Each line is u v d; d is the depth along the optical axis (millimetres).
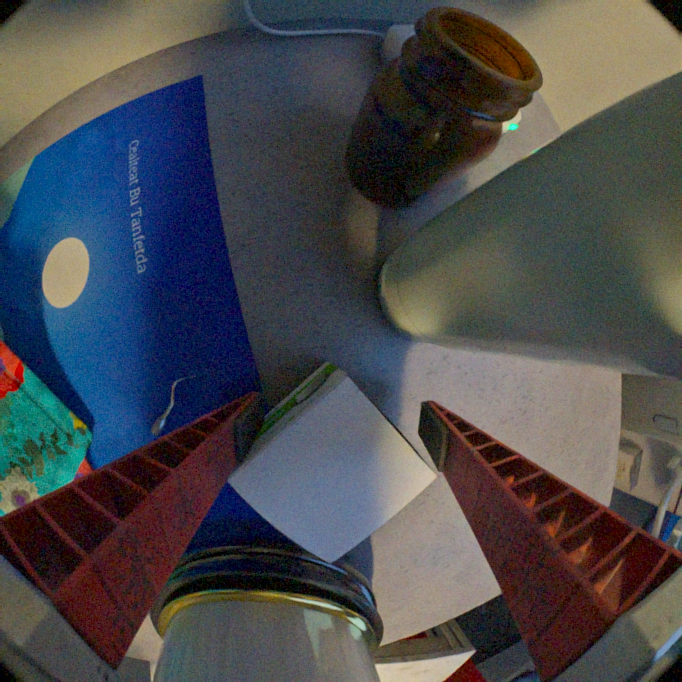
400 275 106
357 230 137
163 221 122
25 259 108
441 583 155
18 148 96
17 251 106
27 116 90
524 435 157
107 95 109
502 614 1248
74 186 111
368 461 98
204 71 119
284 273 133
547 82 201
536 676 429
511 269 51
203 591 91
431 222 91
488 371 150
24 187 102
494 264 56
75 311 116
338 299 137
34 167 103
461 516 153
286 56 126
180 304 126
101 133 111
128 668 282
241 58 122
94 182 114
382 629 110
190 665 54
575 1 58
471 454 72
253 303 131
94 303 118
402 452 100
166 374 126
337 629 89
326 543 97
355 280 138
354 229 137
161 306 124
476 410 150
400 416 144
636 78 121
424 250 87
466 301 70
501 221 51
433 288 84
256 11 110
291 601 94
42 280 111
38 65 55
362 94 134
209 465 71
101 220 116
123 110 112
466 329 79
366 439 97
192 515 58
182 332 126
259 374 133
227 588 93
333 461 96
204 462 68
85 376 119
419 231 99
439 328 93
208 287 128
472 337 79
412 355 143
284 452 93
